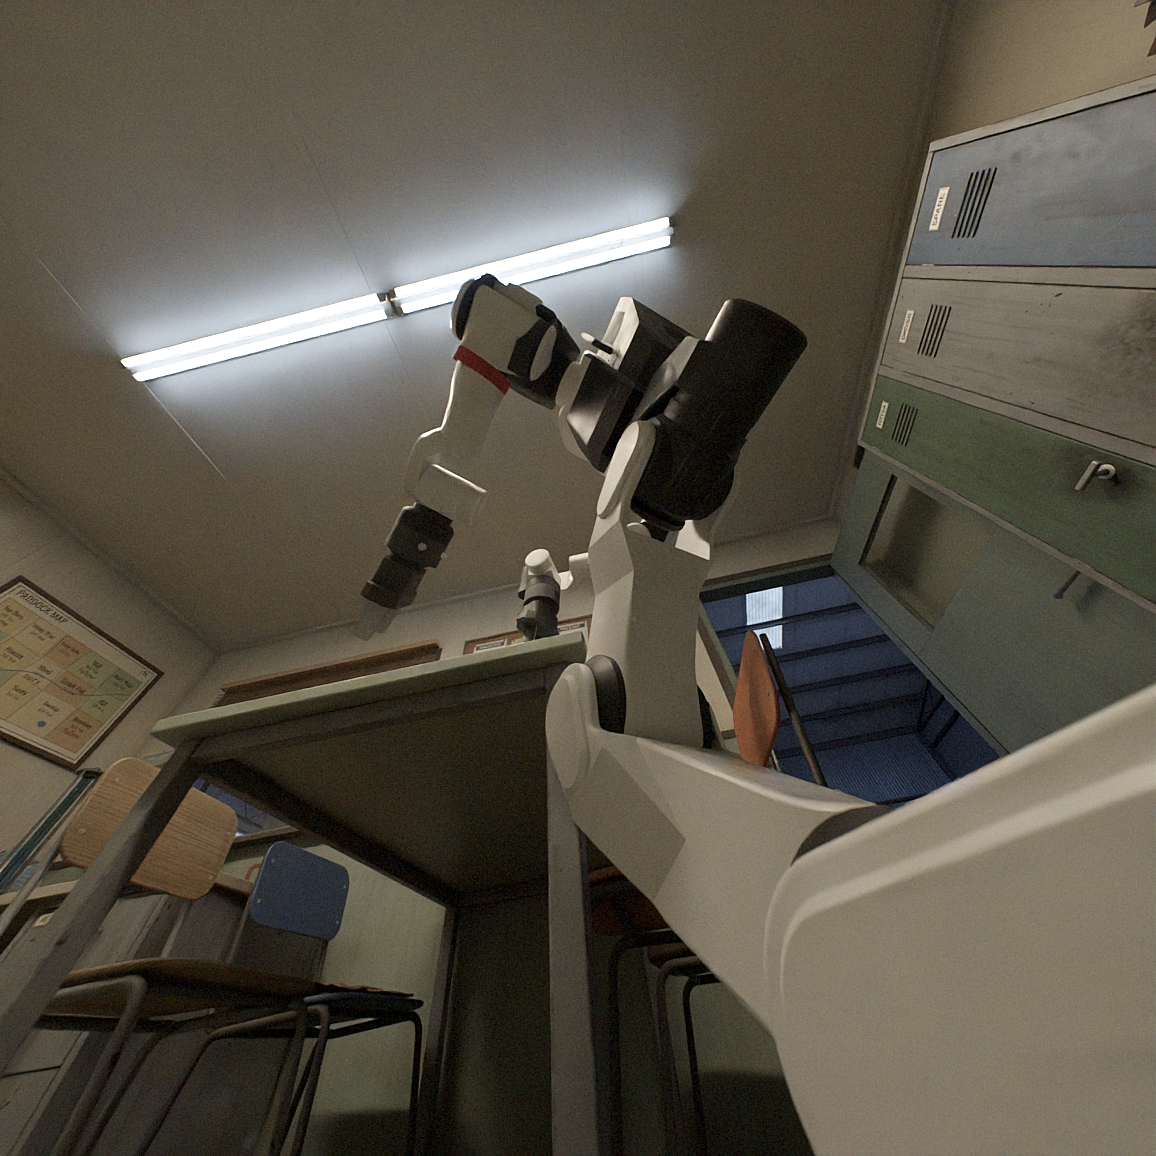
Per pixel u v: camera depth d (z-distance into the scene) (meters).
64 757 2.004
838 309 1.925
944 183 1.096
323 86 1.352
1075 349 0.894
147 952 0.958
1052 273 0.905
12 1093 0.792
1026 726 1.376
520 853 1.209
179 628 2.667
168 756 2.242
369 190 1.517
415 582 0.640
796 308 1.905
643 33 1.348
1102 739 0.107
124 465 2.050
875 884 0.137
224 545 2.389
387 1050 1.195
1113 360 0.836
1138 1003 0.087
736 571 2.477
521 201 1.578
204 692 2.600
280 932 1.285
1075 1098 0.091
